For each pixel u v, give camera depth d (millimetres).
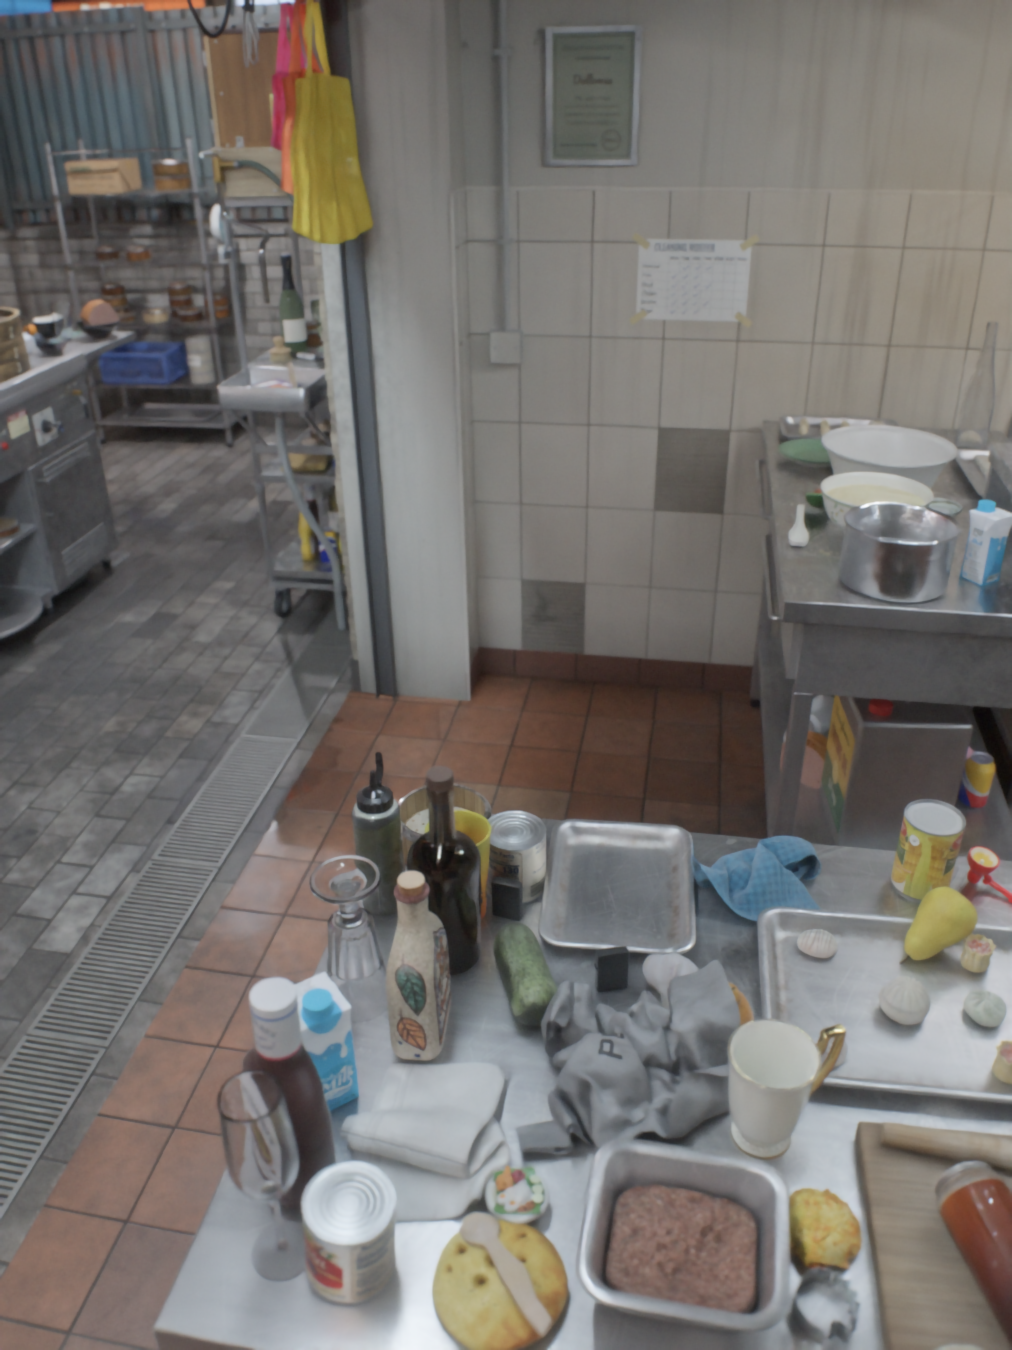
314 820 2901
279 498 5132
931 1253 918
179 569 4407
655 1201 954
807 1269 933
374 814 1278
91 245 5844
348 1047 1064
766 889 1343
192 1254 956
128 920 2561
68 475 3998
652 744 3200
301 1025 1019
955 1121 1064
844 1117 1073
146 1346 1676
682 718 3325
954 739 2189
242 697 3486
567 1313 905
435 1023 1117
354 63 2582
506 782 3043
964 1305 875
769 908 1317
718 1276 904
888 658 2019
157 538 4715
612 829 1470
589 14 2594
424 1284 930
